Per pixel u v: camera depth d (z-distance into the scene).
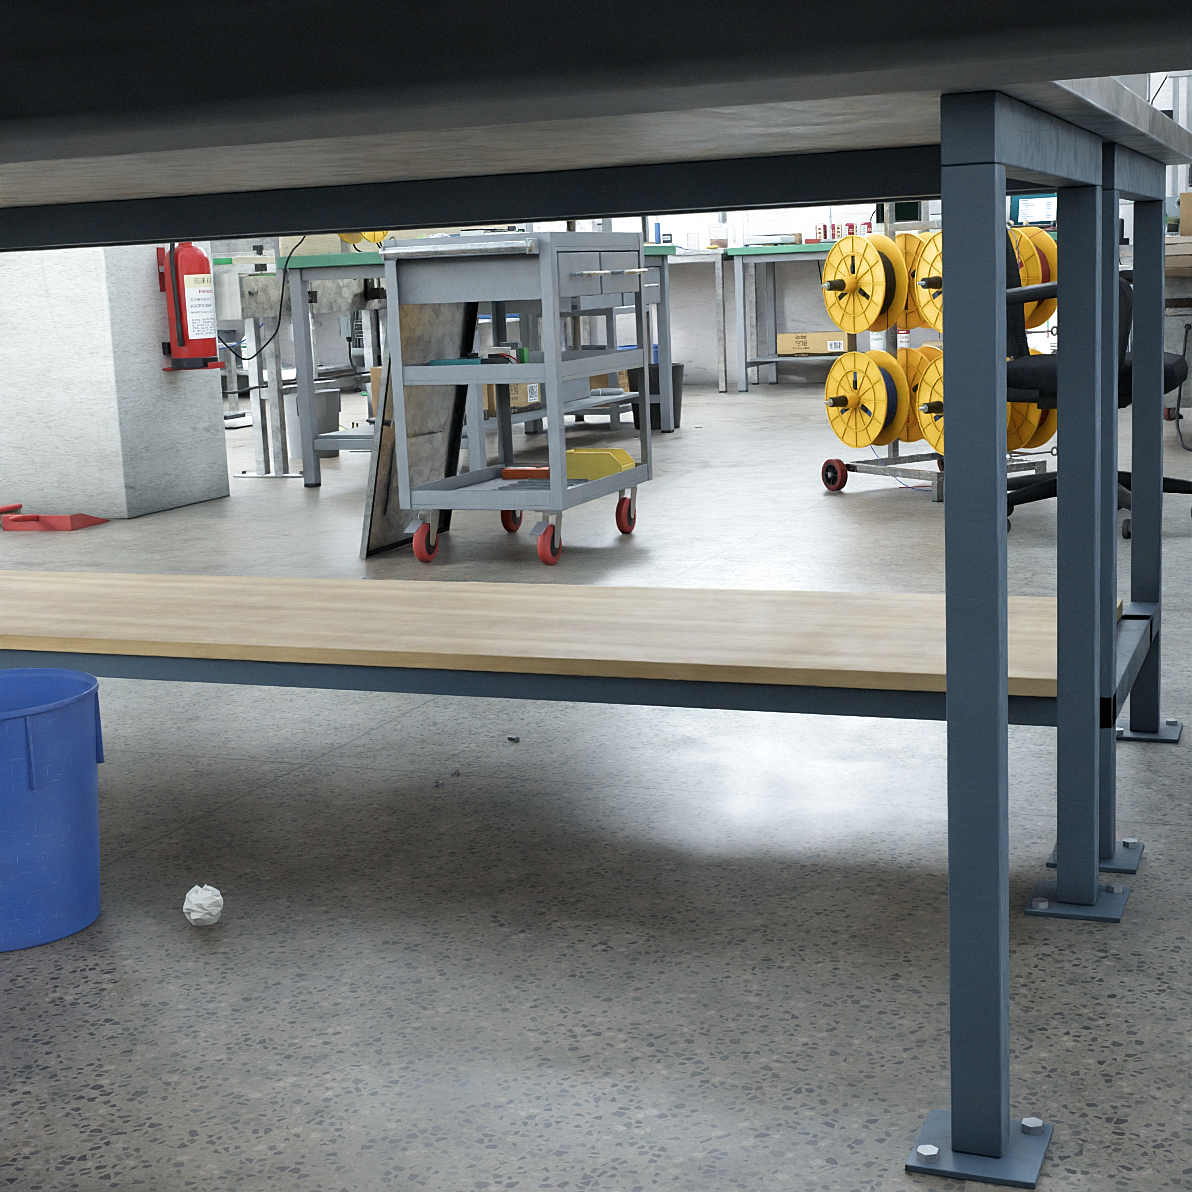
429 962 1.891
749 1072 1.600
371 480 4.610
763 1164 1.435
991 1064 1.404
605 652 2.317
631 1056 1.643
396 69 0.148
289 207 2.166
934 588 3.896
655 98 0.150
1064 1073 1.571
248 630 2.573
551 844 2.264
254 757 2.746
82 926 2.031
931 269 5.258
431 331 4.750
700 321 10.921
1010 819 2.282
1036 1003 1.720
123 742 2.873
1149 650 2.618
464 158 1.757
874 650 2.258
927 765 2.541
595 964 1.865
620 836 2.283
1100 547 2.040
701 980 1.811
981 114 1.281
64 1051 1.708
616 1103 1.551
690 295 10.915
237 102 0.154
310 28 0.150
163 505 5.867
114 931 2.024
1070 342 1.856
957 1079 1.416
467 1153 1.475
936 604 2.539
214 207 2.205
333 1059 1.665
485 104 0.148
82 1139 1.529
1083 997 1.729
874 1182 1.399
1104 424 2.015
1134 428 2.572
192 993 1.835
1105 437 2.017
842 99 1.298
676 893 2.066
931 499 5.329
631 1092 1.571
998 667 1.347
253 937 1.986
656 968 1.847
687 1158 1.450
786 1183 1.404
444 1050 1.673
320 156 1.642
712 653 2.283
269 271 11.282
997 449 1.319
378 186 2.117
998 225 1.296
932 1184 1.392
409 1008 1.773
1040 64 0.136
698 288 10.889
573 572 4.313
